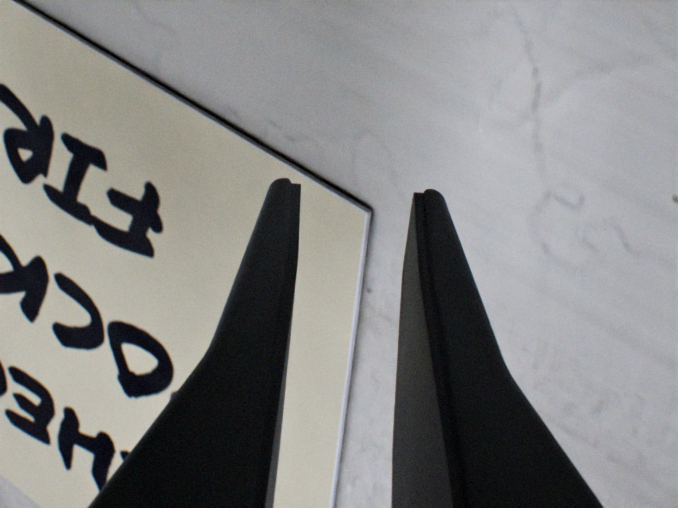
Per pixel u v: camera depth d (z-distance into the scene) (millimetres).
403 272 182
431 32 287
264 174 328
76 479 425
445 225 172
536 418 149
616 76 264
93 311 389
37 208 389
